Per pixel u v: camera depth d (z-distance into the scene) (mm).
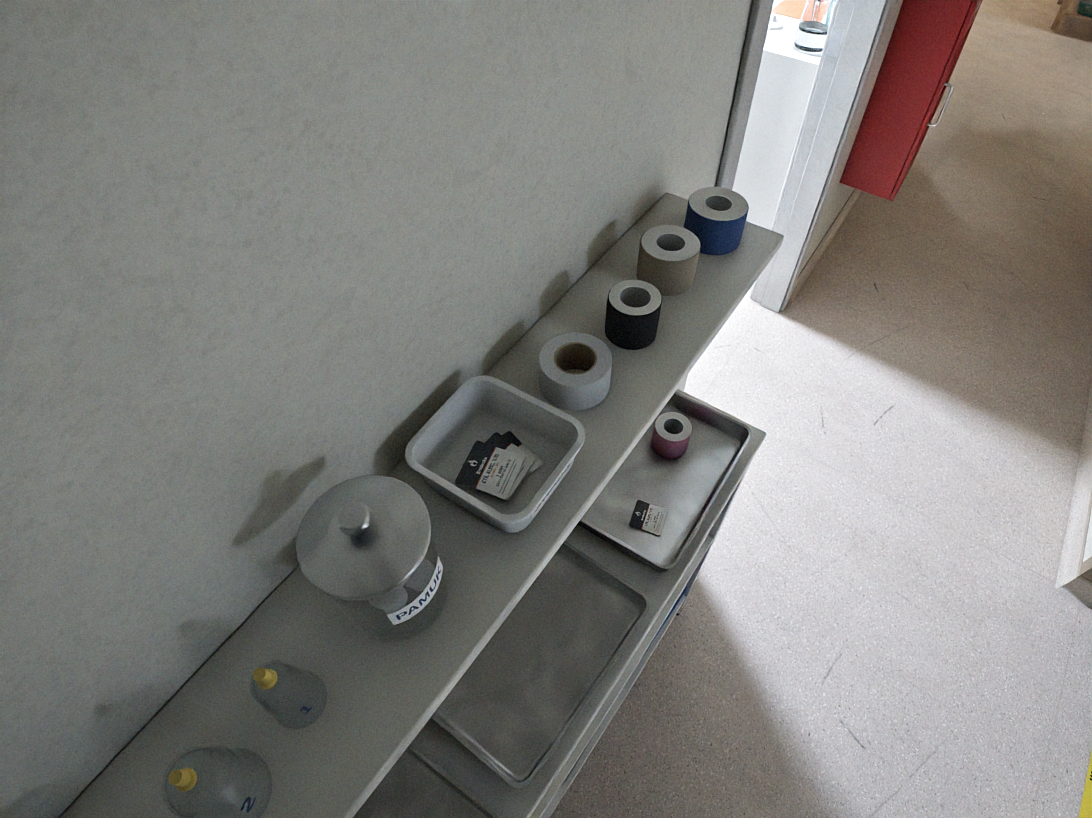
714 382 2214
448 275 507
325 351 428
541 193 565
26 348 260
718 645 1660
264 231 341
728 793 1441
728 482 983
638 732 1537
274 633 481
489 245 535
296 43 301
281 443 434
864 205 2835
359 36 329
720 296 692
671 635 1683
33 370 267
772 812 1410
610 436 583
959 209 2809
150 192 277
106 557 348
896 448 2015
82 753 397
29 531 299
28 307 253
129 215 273
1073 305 2401
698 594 1749
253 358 377
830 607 1707
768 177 2164
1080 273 2522
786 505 1907
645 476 992
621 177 688
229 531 429
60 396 284
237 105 292
